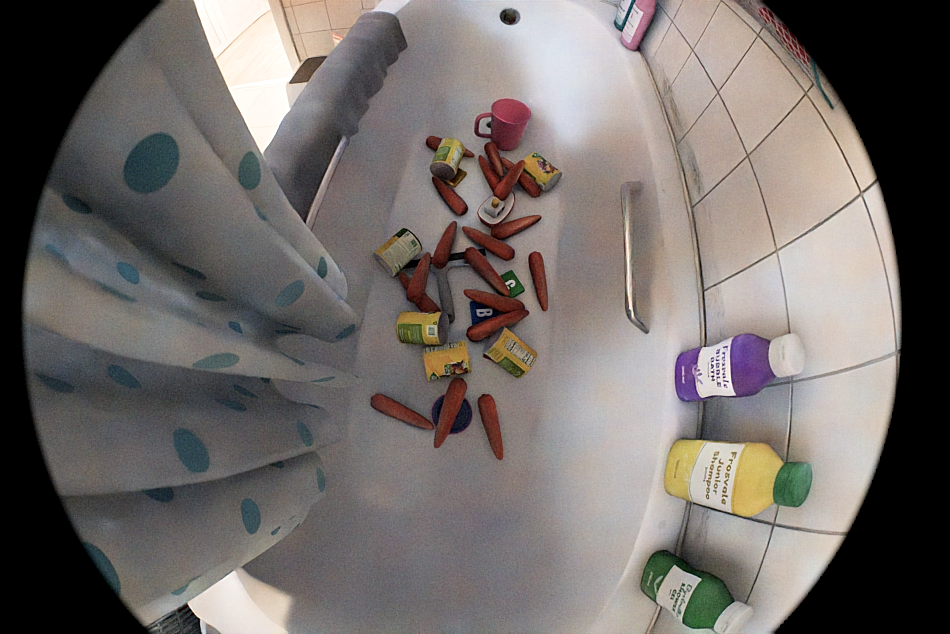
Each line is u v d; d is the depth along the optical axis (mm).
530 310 824
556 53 820
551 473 633
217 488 196
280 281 243
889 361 88
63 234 93
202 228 147
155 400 149
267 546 282
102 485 67
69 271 52
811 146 177
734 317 333
